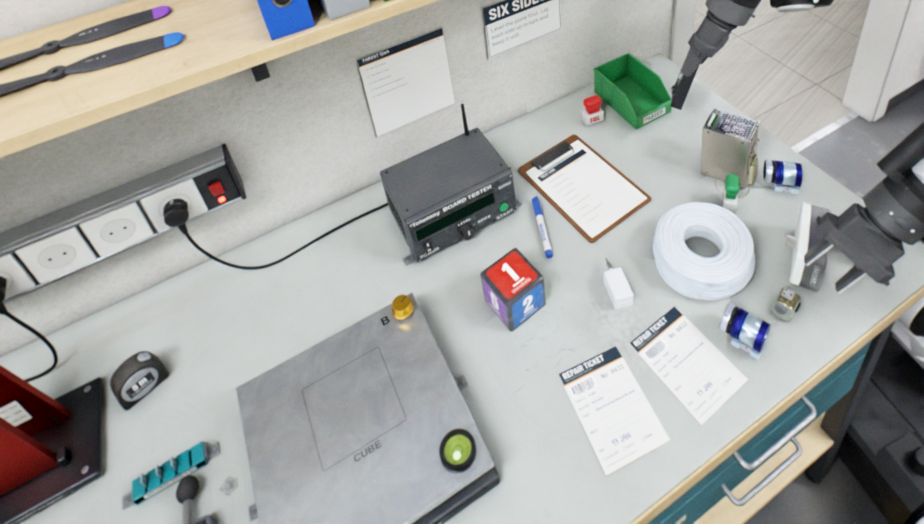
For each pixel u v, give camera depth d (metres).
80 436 0.942
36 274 0.998
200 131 1.087
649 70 1.462
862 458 1.454
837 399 1.231
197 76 0.762
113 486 0.898
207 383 1.010
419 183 1.170
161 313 1.122
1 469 0.861
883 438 1.455
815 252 0.986
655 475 0.852
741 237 1.086
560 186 1.282
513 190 1.201
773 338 0.993
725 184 1.180
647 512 0.819
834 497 1.524
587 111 1.416
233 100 1.093
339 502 0.804
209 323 1.098
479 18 1.289
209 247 1.204
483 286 1.058
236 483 0.887
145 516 0.863
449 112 1.364
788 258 1.108
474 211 1.169
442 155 1.226
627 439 0.890
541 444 0.895
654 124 1.415
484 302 1.086
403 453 0.845
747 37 3.100
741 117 1.231
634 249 1.149
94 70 0.780
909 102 2.627
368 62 1.194
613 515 0.819
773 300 1.045
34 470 0.890
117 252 1.054
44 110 0.720
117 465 0.920
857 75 2.530
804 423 1.022
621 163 1.326
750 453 1.077
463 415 0.879
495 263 1.058
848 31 3.071
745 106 2.690
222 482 0.890
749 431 0.889
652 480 0.848
